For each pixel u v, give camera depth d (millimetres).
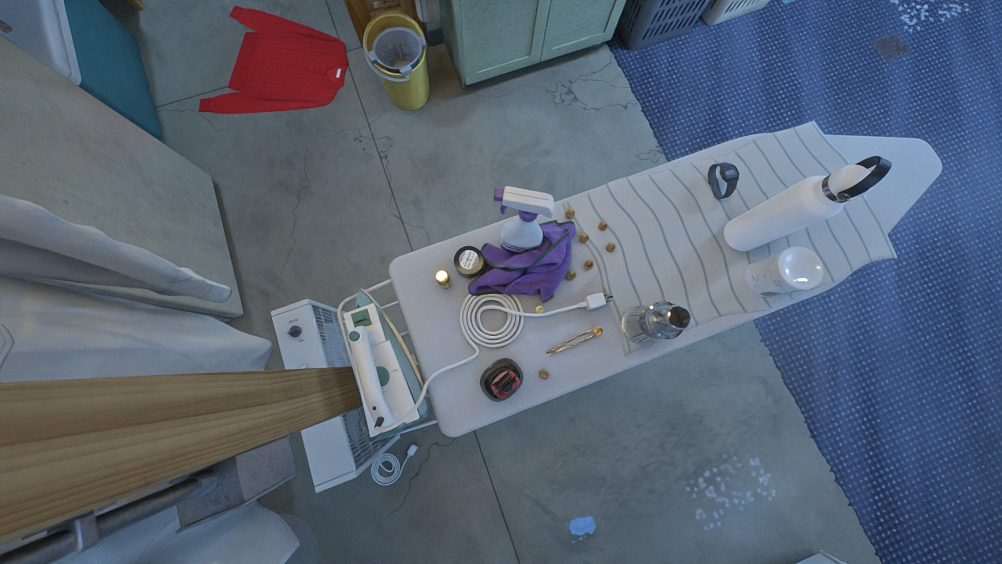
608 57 1928
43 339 381
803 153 816
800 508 1486
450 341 725
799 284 663
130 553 418
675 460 1519
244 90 1857
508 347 723
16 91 969
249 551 562
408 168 1785
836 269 761
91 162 1111
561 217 781
